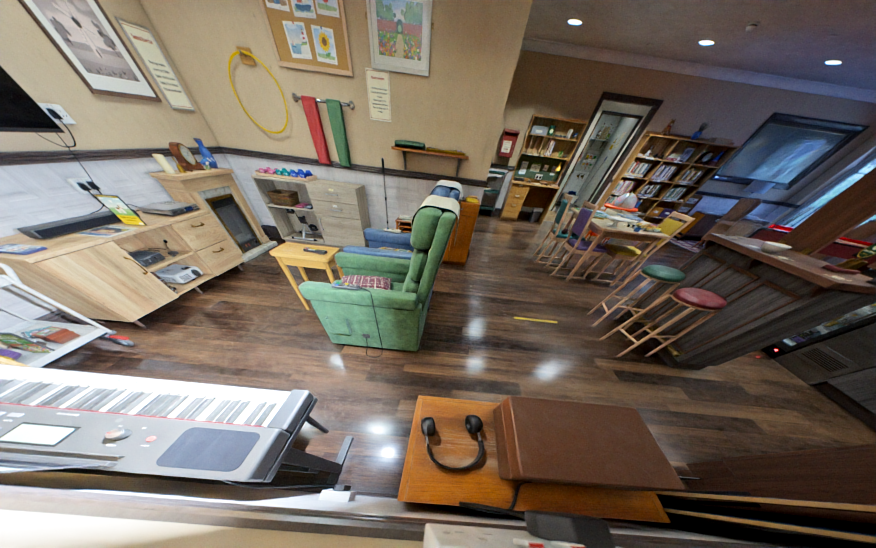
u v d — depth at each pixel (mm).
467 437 595
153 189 1924
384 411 1405
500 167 4724
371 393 1491
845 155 4211
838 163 4286
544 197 5106
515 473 443
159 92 1857
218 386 583
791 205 4781
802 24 2290
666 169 4419
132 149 1751
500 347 1957
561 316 2426
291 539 202
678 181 4567
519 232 4639
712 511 617
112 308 1495
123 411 505
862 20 2129
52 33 1352
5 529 166
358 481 1116
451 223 934
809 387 1978
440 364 1741
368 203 2762
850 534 337
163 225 1682
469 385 1620
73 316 1608
